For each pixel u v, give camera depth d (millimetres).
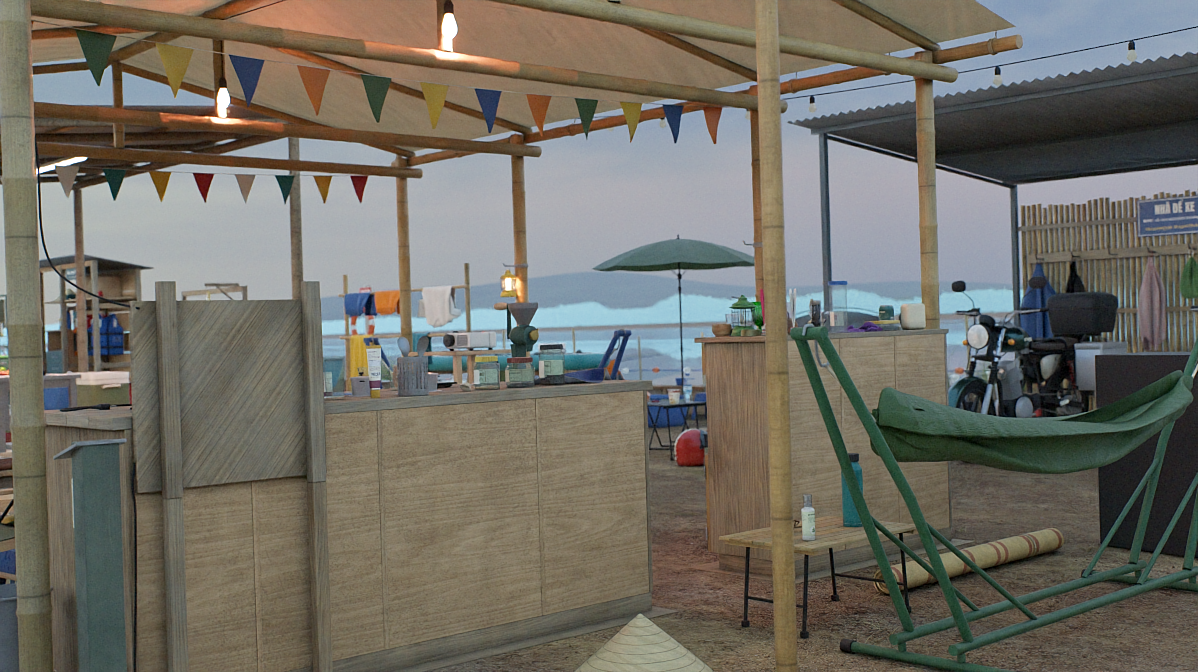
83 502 3302
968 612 4385
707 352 5811
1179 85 8893
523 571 4592
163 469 3684
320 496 3990
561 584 4705
